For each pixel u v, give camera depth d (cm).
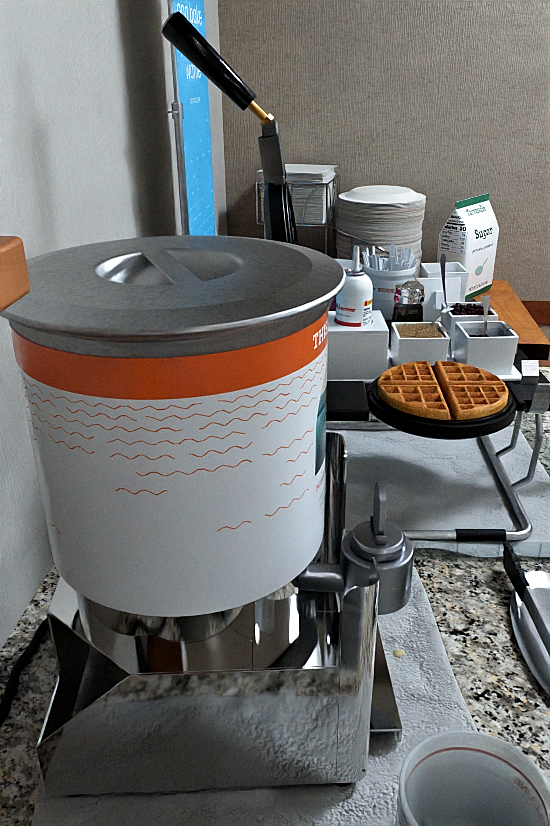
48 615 59.9
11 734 65.8
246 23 181.3
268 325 43.9
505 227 197.0
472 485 103.0
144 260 56.0
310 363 49.2
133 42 113.5
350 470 107.2
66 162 88.6
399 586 62.2
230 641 55.3
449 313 139.8
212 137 178.9
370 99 186.2
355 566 61.7
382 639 75.9
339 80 184.9
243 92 81.8
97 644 56.2
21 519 79.5
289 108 189.1
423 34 178.5
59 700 62.0
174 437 45.1
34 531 83.0
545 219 195.0
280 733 56.6
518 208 194.5
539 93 181.8
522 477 104.8
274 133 83.1
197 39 79.6
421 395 94.7
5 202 73.4
